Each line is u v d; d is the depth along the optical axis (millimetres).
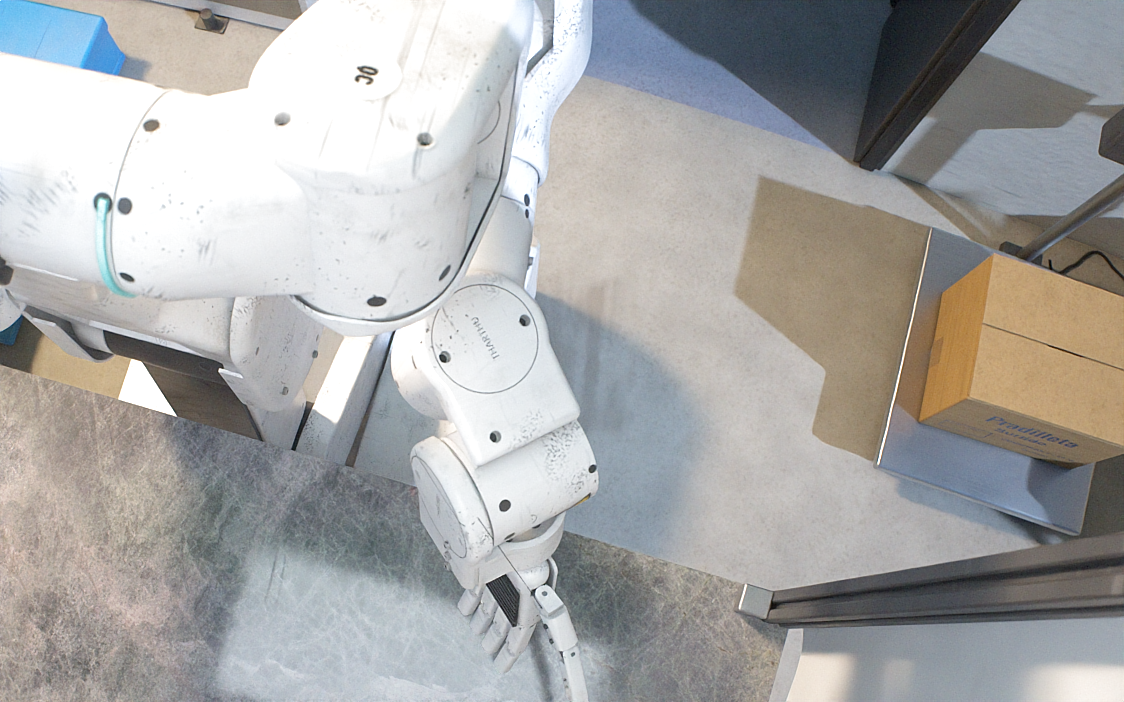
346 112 455
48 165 467
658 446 1881
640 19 1956
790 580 1859
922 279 1816
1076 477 1784
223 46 1953
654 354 1895
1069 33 1370
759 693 1052
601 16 1956
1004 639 619
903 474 1787
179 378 1032
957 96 1617
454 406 638
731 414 1886
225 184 467
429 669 1055
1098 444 1608
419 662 1056
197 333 780
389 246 501
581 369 1893
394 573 1064
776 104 1940
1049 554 500
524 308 649
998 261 1604
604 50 1950
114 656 1057
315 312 557
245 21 1958
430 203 485
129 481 1073
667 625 1059
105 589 1063
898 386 1799
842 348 1896
